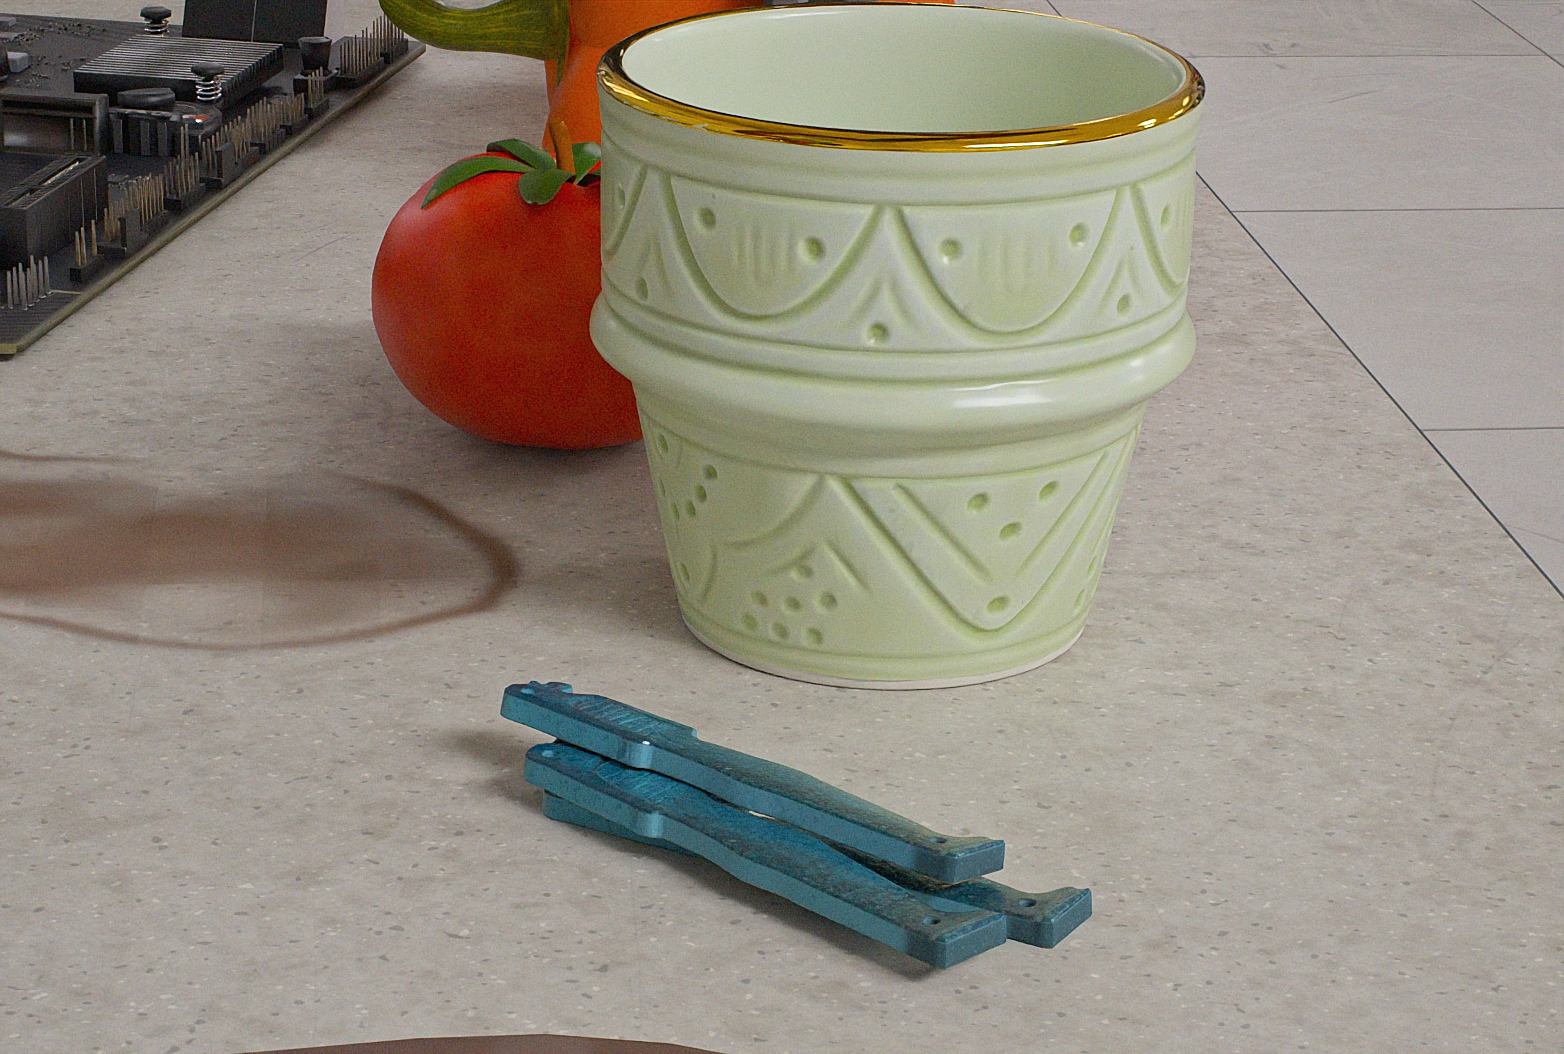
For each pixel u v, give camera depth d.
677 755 0.438
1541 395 3.021
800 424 0.460
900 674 0.482
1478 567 0.532
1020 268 0.454
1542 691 0.488
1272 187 3.632
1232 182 3.647
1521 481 2.818
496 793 0.450
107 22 0.833
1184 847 0.440
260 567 0.519
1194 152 0.479
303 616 0.504
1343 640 0.504
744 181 0.453
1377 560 0.534
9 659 0.487
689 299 0.464
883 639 0.479
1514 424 2.948
